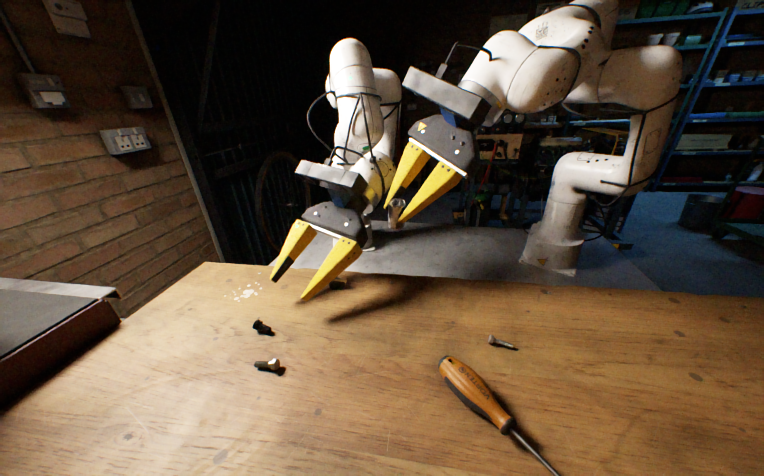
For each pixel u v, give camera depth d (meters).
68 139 0.929
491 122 0.398
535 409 0.292
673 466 0.243
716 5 2.976
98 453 0.271
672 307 0.418
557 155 1.921
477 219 2.188
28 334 0.349
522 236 0.876
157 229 1.251
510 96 0.363
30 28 0.829
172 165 1.309
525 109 0.365
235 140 1.705
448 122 0.400
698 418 0.277
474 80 0.372
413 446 0.265
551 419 0.282
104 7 1.012
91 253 1.007
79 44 0.945
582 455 0.253
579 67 0.341
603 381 0.316
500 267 0.723
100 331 0.415
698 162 3.679
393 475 0.245
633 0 2.808
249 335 0.402
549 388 0.312
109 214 1.058
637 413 0.284
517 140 1.848
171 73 1.211
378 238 0.905
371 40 3.658
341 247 0.425
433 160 4.256
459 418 0.287
